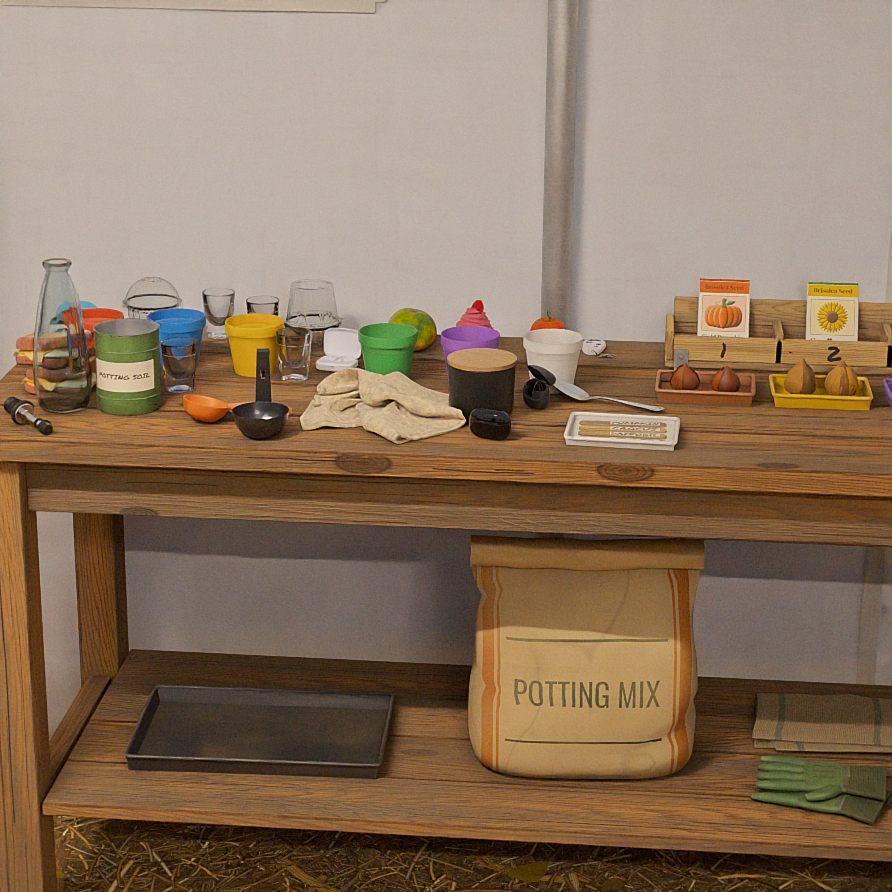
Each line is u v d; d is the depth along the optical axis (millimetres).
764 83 3383
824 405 3137
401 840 3570
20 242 3581
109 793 3213
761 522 2959
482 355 3075
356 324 3574
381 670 3640
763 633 3676
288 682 3591
